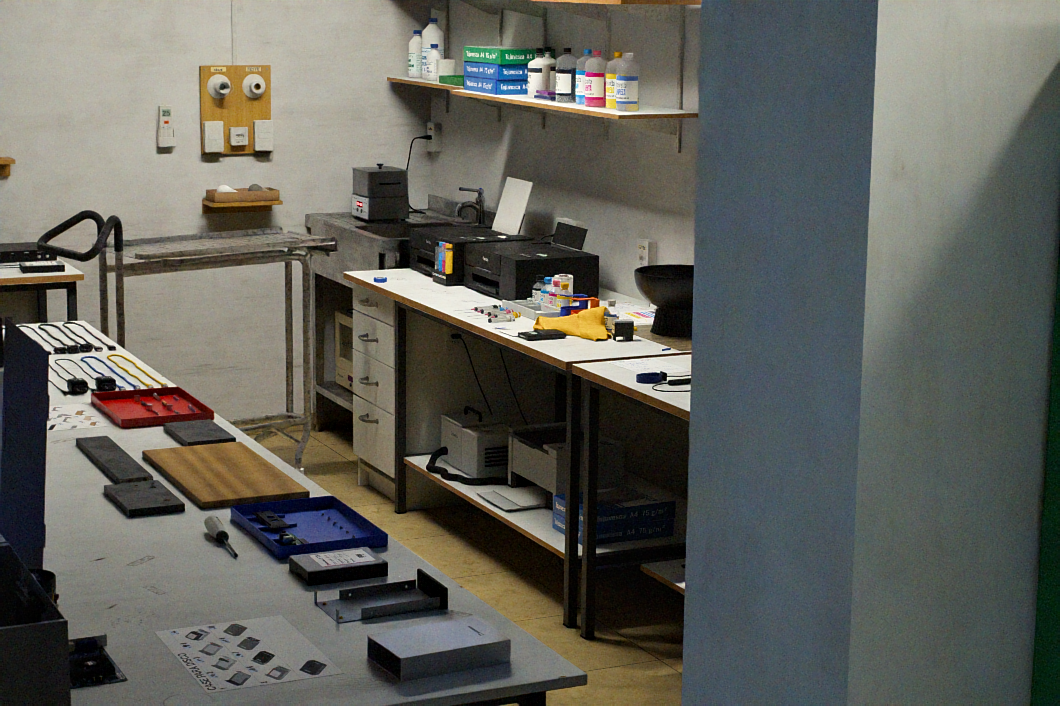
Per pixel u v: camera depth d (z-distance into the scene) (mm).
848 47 872
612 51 6586
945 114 875
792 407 933
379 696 2870
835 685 916
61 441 4389
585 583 5527
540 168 7146
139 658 3015
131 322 7653
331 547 3568
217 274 7768
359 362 7041
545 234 7146
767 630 967
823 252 900
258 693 2876
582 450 6095
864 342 877
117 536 3661
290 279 7019
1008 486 927
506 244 6705
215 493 3913
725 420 990
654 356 5594
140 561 3509
